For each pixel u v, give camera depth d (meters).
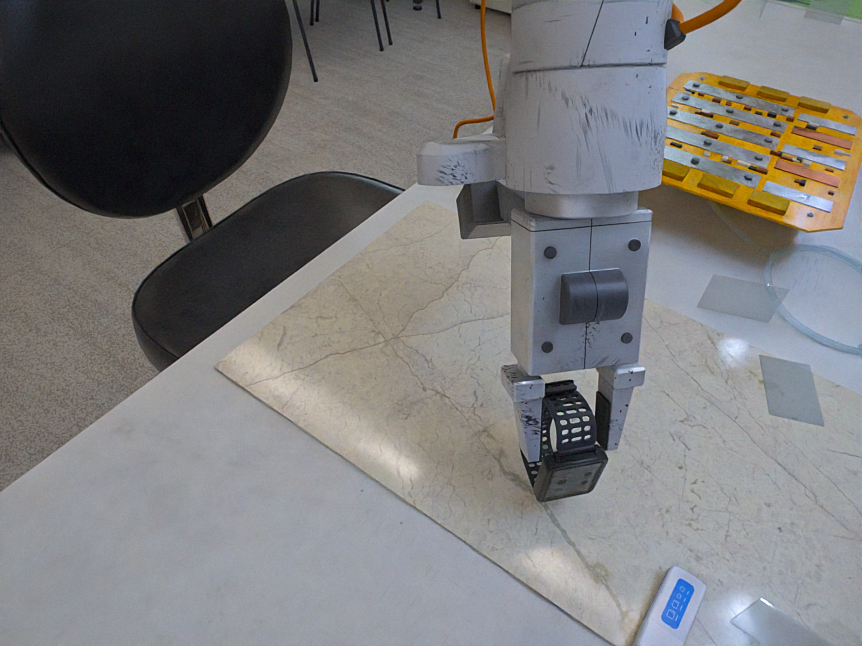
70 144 0.637
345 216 0.936
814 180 0.552
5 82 0.574
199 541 0.357
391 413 0.423
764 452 0.412
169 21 0.694
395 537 0.363
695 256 0.564
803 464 0.407
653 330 0.490
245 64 0.804
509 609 0.337
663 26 0.244
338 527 0.366
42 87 0.594
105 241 1.804
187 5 0.706
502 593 0.343
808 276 0.550
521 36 0.255
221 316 0.771
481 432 0.414
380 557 0.354
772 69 0.873
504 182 0.382
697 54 0.901
